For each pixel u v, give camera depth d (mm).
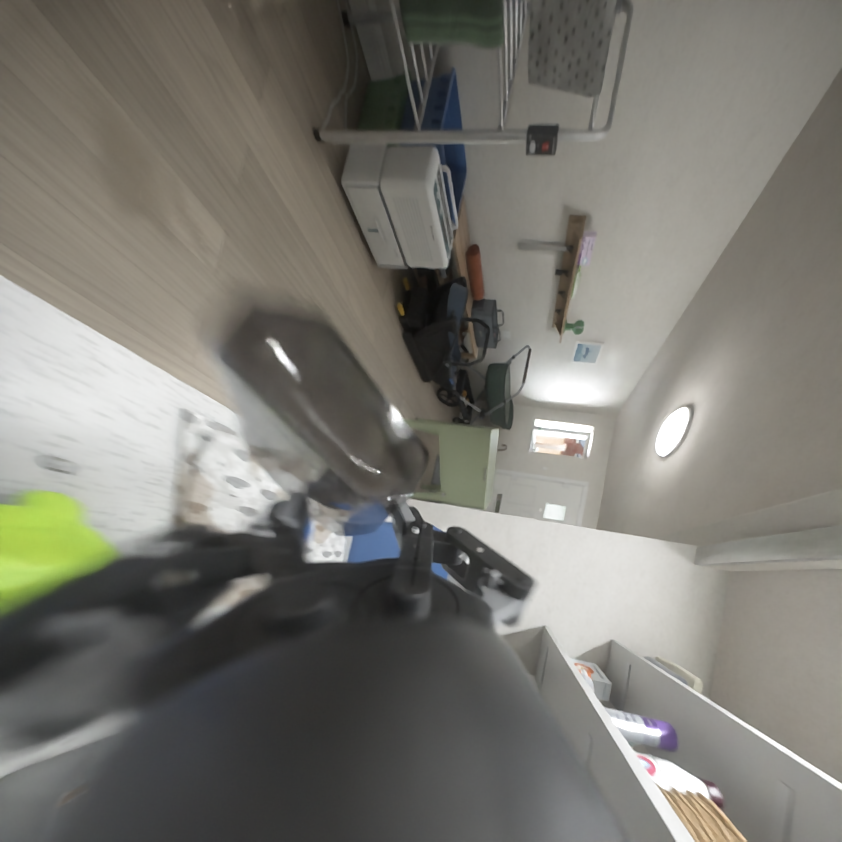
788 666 825
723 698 1032
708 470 1380
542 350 2592
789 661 824
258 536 81
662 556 1151
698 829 274
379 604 71
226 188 832
